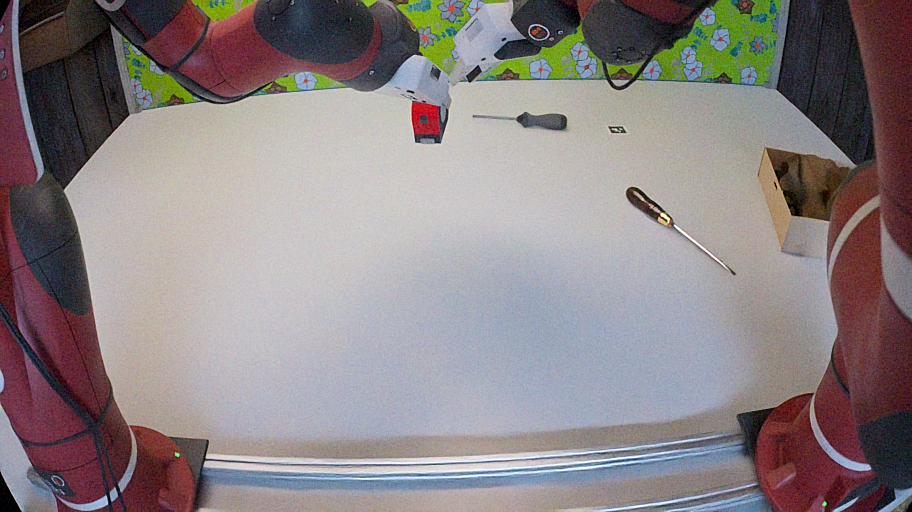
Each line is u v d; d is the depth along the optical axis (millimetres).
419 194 1067
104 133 1974
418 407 686
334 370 734
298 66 546
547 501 579
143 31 490
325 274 889
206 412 673
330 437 650
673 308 810
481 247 936
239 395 697
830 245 366
